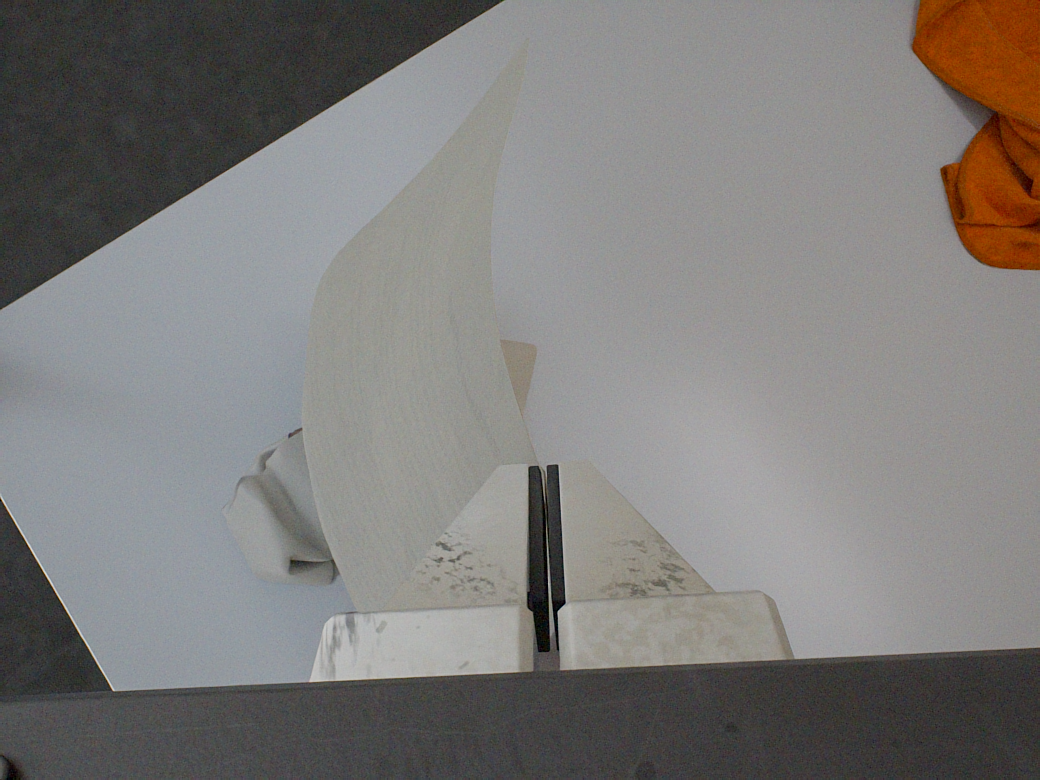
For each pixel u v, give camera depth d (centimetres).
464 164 23.4
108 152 140.2
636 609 7.9
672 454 38.4
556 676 6.0
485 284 14.1
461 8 147.2
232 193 40.6
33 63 143.3
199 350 39.0
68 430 38.1
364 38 145.6
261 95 143.0
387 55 145.0
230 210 40.4
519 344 33.3
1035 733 5.3
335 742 5.7
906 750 5.2
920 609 37.2
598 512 10.1
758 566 37.5
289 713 6.0
